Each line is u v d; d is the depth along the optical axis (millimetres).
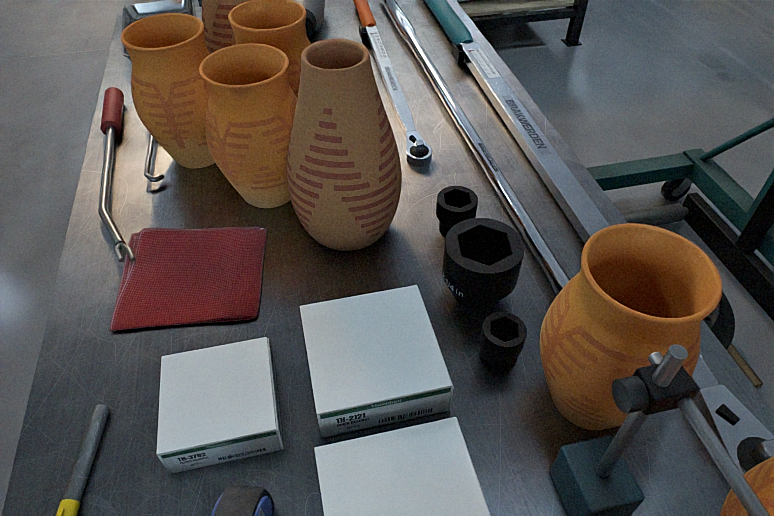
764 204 1643
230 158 717
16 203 2114
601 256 502
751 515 332
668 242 487
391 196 693
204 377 570
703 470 545
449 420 547
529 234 740
